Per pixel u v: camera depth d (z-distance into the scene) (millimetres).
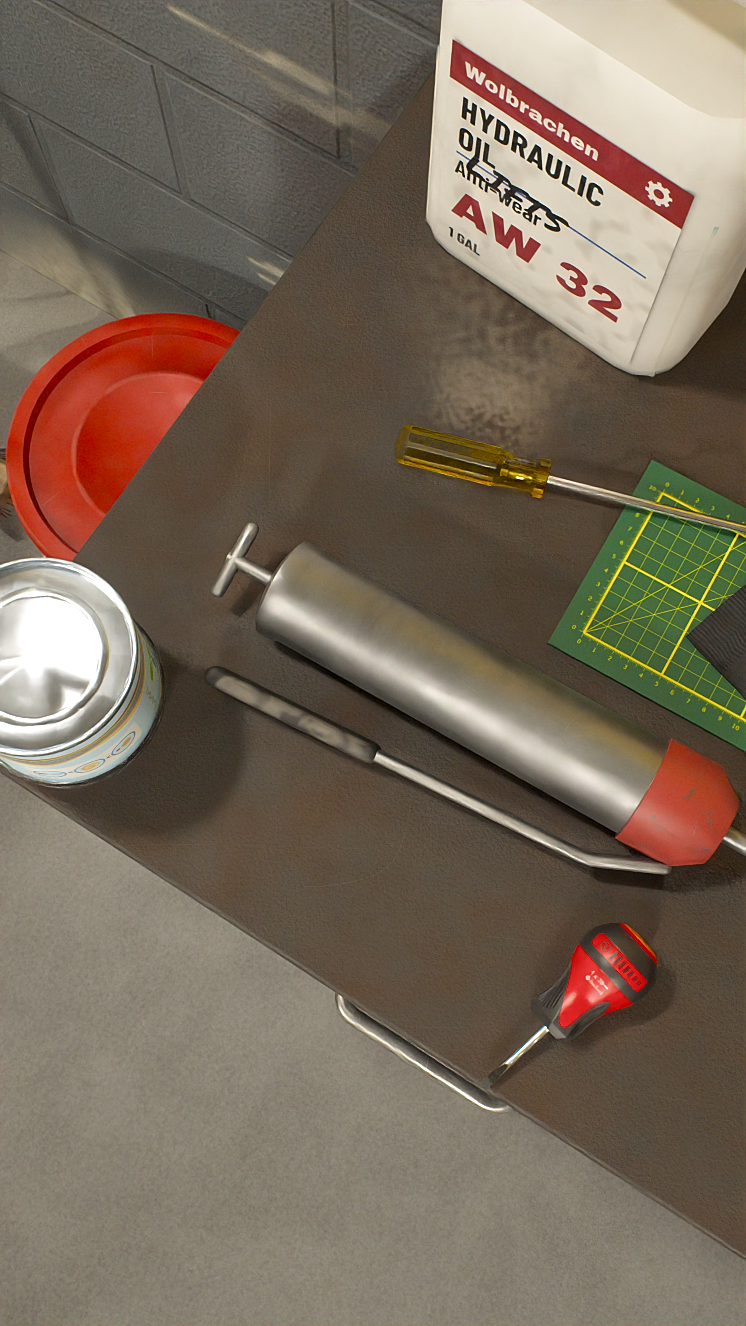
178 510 767
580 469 774
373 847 714
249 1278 1464
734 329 799
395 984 695
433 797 722
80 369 1363
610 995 659
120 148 1351
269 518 766
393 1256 1471
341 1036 1534
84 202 1517
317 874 710
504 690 679
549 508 768
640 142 612
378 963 698
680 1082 682
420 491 770
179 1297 1459
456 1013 691
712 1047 687
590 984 661
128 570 757
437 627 694
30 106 1384
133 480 772
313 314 801
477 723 682
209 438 779
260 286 1446
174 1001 1545
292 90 1089
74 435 1340
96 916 1571
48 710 627
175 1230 1478
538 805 721
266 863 712
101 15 1155
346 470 774
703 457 776
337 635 692
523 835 695
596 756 670
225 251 1420
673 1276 1466
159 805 720
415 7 919
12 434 1333
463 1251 1472
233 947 1561
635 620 746
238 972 1554
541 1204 1486
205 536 763
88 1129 1506
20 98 1382
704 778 666
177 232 1446
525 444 778
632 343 752
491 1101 786
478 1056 685
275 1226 1479
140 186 1400
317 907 706
